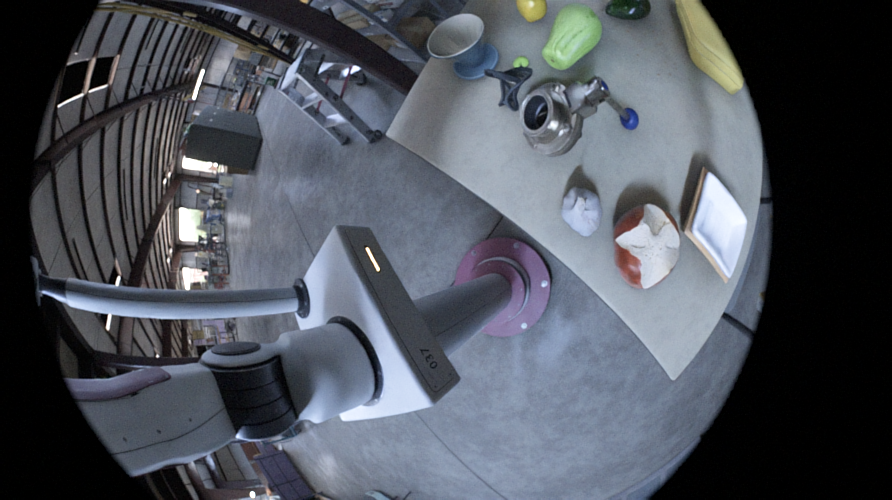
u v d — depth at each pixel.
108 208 2.998
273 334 3.235
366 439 1.528
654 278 0.130
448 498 0.829
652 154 0.159
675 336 0.103
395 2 0.934
